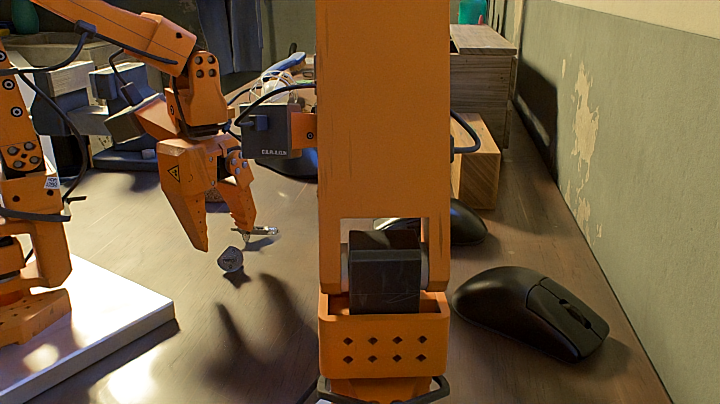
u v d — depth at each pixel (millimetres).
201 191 456
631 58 484
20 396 356
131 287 463
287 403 361
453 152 243
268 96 364
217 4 2636
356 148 220
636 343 423
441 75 220
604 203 537
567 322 404
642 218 438
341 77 218
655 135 421
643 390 375
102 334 402
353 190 221
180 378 383
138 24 392
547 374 389
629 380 384
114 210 655
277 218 636
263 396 367
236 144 487
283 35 2735
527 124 1021
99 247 566
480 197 657
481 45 829
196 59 423
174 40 405
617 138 509
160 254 553
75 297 448
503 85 821
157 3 2756
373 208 221
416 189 222
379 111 220
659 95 418
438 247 223
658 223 407
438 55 219
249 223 531
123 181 747
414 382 242
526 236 596
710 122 338
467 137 696
